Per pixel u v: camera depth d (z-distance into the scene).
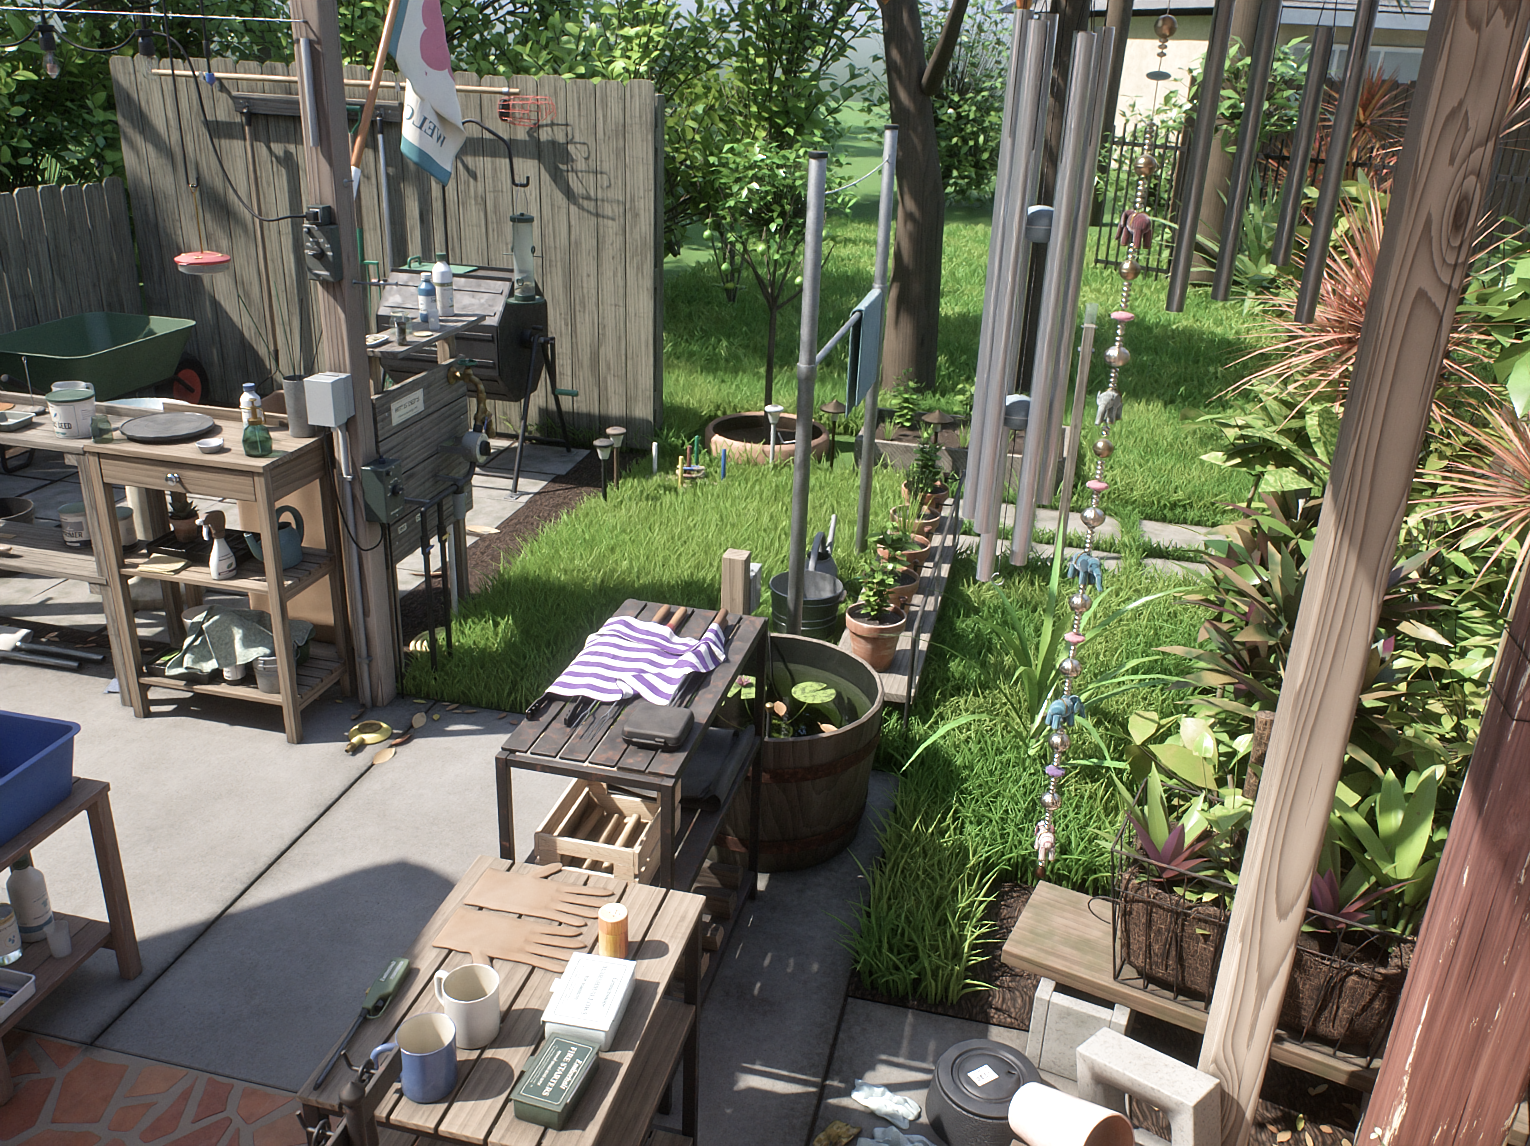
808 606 4.328
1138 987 2.605
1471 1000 1.951
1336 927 2.329
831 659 3.599
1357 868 2.522
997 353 1.926
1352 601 1.867
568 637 4.335
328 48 3.278
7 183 8.984
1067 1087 2.656
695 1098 2.362
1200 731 3.233
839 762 3.183
